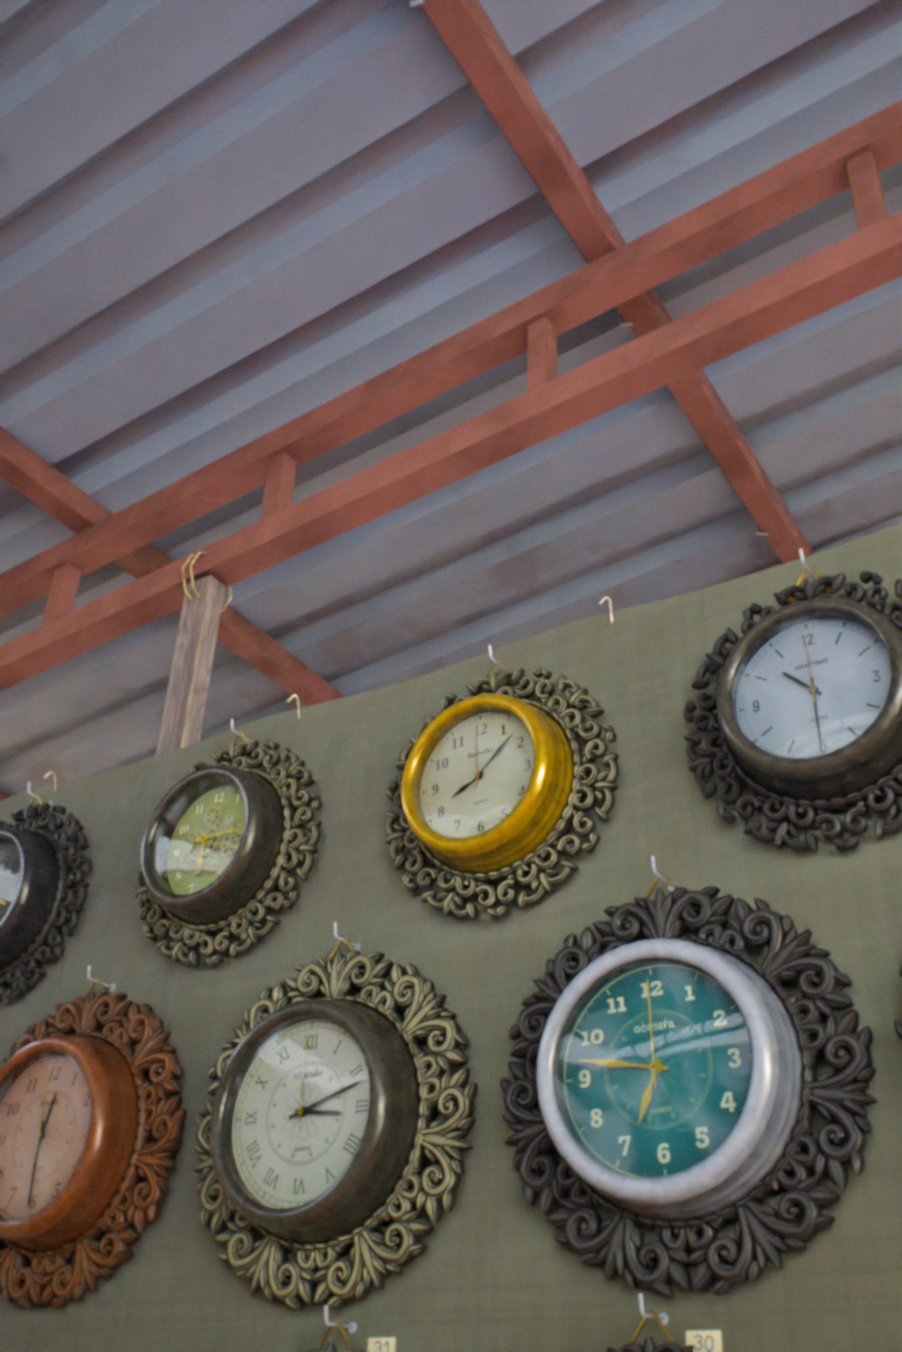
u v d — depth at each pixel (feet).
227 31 5.233
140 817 5.759
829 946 3.783
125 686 8.921
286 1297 4.112
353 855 4.966
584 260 6.223
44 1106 4.919
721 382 6.903
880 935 3.718
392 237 6.066
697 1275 3.463
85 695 8.986
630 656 4.699
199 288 6.360
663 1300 3.563
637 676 4.638
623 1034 3.775
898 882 3.764
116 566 7.964
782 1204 3.424
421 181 5.833
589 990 3.857
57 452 7.089
